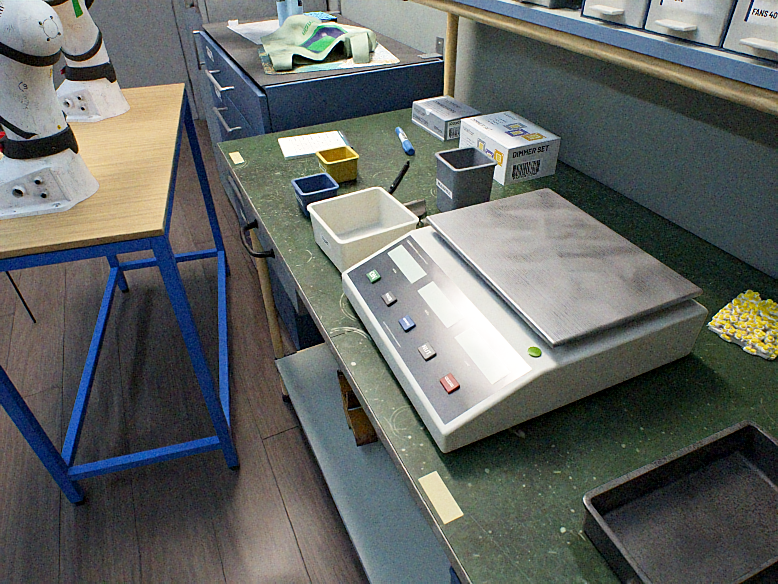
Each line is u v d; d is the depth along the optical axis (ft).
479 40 4.066
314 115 4.269
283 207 3.071
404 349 1.885
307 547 4.293
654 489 1.574
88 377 5.247
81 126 4.794
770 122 2.327
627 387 1.927
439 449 1.728
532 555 1.447
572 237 2.120
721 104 2.505
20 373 5.917
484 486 1.618
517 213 2.283
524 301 1.798
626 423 1.797
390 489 3.982
